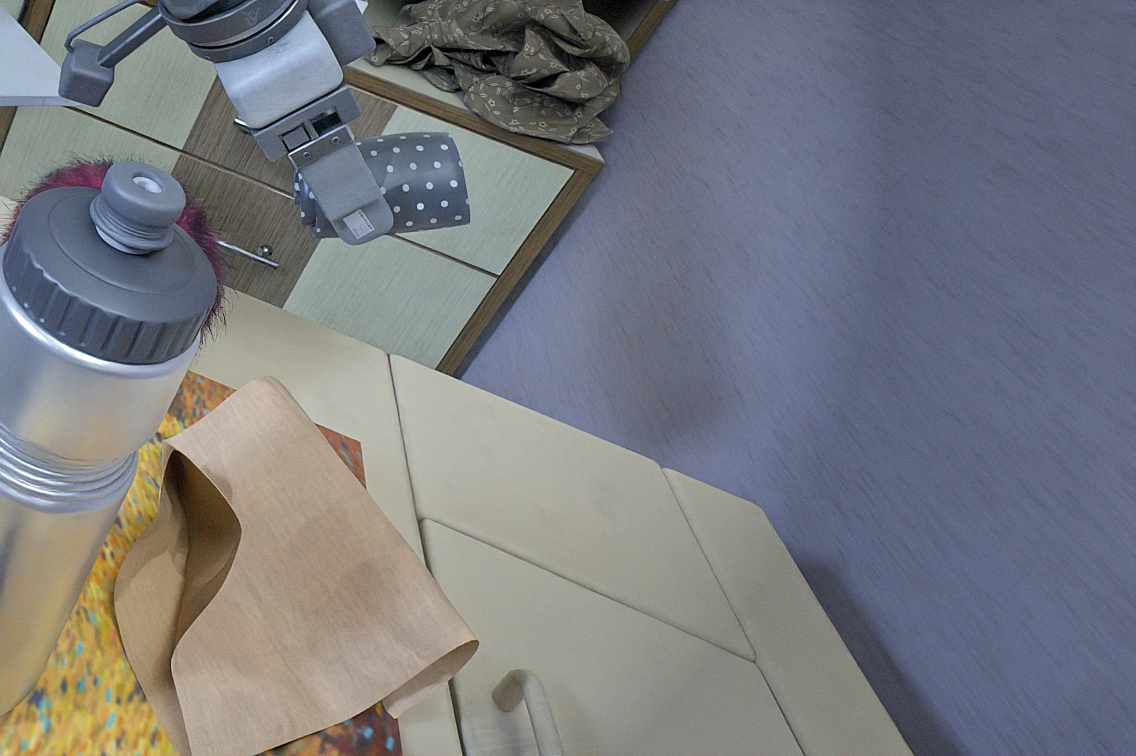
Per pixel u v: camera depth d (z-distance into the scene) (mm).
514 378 1278
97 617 437
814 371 862
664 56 1247
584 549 587
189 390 576
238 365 615
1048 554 666
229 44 485
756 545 645
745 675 554
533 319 1287
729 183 1044
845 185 908
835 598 777
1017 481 696
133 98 1282
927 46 893
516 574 553
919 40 904
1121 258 693
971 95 836
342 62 513
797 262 922
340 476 473
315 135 498
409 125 1235
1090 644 634
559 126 1228
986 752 662
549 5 1277
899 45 921
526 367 1261
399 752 438
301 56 471
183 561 475
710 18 1192
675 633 560
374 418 618
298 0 482
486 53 1267
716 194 1055
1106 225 709
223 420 507
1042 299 724
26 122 1323
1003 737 657
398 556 448
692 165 1109
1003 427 715
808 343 878
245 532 480
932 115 859
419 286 1327
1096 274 702
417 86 1236
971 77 843
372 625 448
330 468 475
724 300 985
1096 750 617
